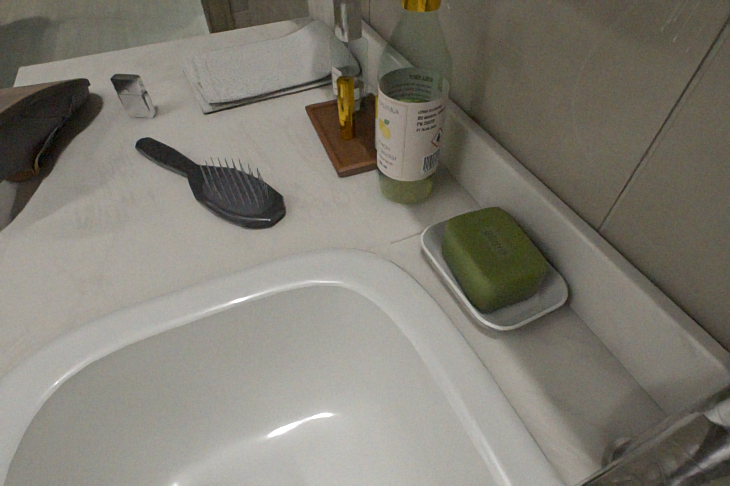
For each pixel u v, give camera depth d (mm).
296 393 429
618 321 307
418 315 337
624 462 172
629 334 301
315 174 478
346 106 473
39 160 487
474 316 328
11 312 360
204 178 419
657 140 257
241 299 352
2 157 419
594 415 294
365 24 588
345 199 448
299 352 416
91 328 334
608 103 278
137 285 377
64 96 506
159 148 490
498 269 320
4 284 380
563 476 269
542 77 325
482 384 298
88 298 368
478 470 278
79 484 325
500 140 397
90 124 555
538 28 314
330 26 699
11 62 2601
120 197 457
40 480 292
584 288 329
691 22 219
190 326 344
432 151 392
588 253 314
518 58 343
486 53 378
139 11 3139
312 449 405
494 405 288
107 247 408
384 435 404
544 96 329
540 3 305
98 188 468
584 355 324
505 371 317
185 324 341
